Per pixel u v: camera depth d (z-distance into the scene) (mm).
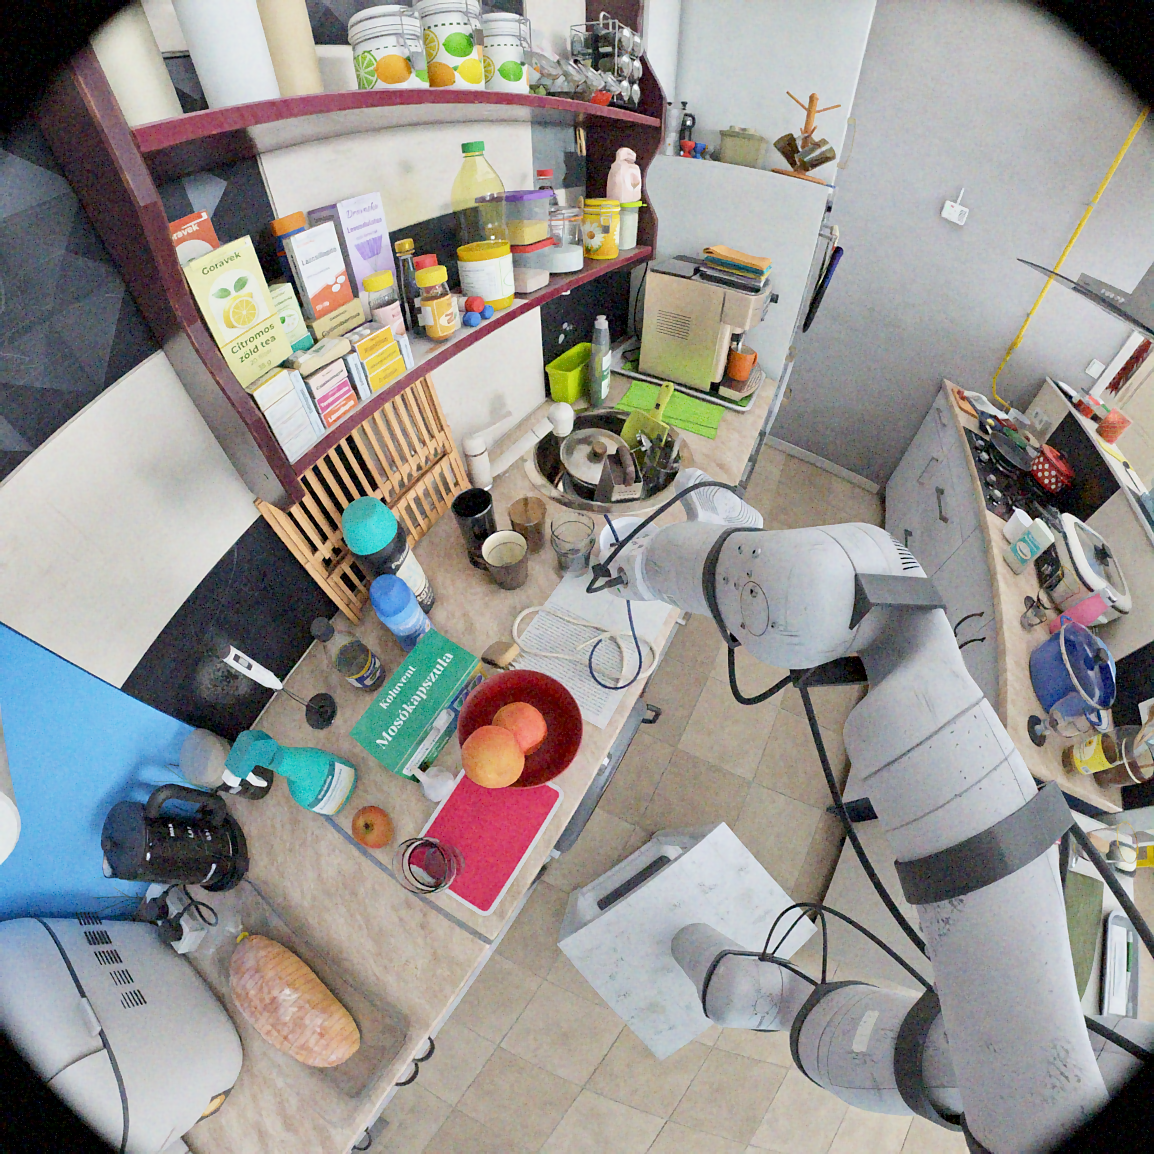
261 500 508
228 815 527
